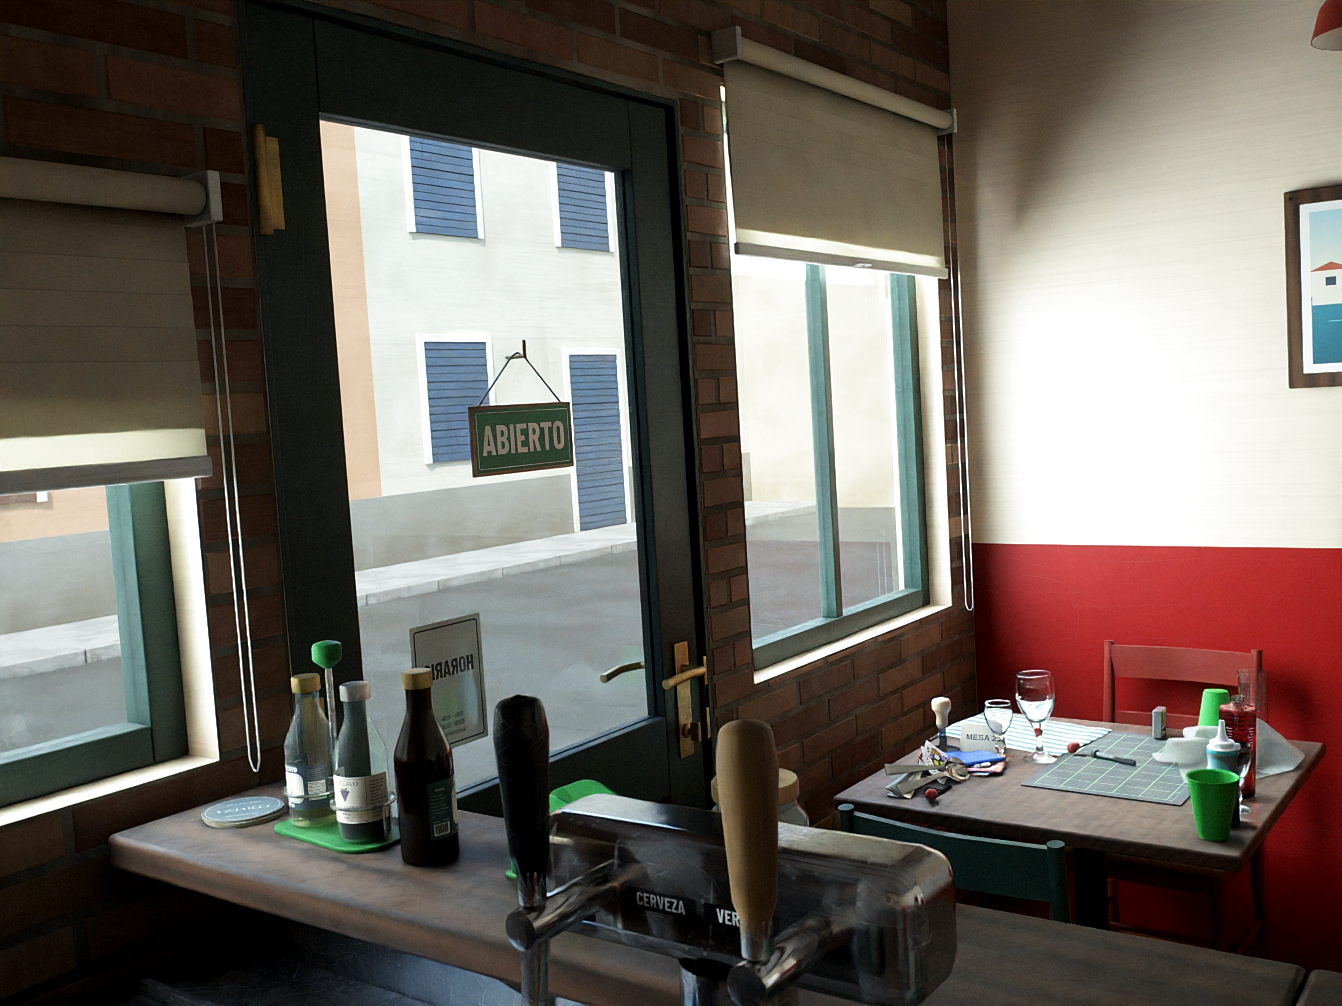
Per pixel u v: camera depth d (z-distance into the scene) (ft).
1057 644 11.259
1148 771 8.286
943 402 11.158
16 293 4.520
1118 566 10.883
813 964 2.476
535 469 6.852
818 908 2.550
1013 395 11.269
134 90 4.951
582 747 7.257
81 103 4.784
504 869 4.164
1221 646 10.459
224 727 5.273
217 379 5.127
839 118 9.516
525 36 6.783
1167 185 10.350
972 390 11.483
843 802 8.159
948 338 11.243
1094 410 10.871
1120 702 10.986
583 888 2.802
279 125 5.555
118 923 4.885
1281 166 9.852
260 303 5.426
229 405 5.096
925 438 11.261
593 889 2.816
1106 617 10.985
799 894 2.575
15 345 4.513
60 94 4.717
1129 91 10.448
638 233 7.655
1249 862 10.118
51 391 4.615
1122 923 11.165
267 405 5.461
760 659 9.055
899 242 10.305
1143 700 10.870
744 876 2.330
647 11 7.677
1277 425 10.052
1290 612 10.130
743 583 8.509
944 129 10.922
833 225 9.406
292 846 4.516
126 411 4.854
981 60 11.136
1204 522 10.442
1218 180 10.124
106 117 4.857
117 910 4.882
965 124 11.277
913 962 2.471
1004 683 11.580
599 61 7.290
